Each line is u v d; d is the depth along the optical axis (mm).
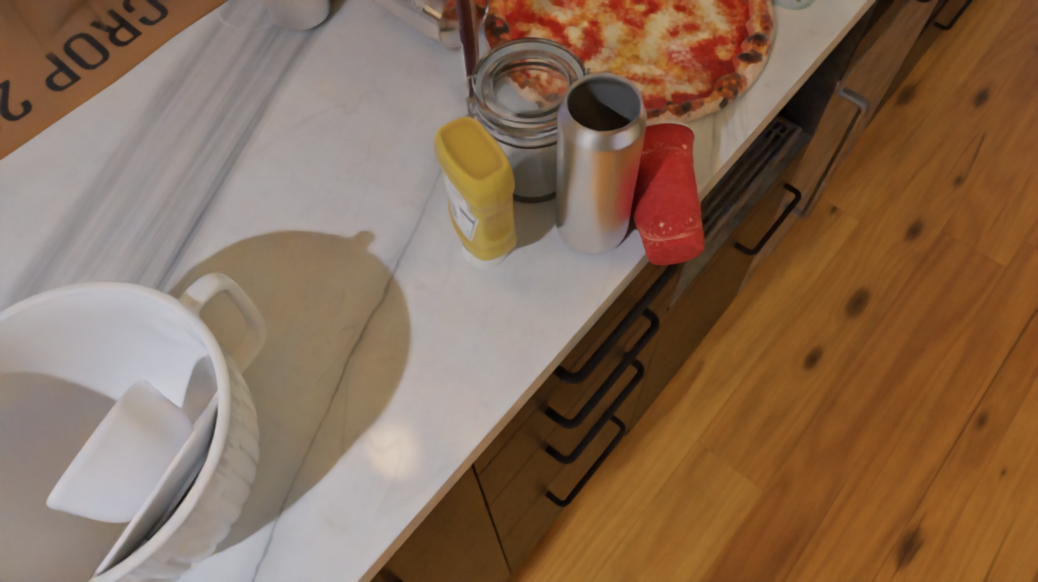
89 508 460
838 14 802
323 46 797
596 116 597
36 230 696
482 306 648
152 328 552
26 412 549
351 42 799
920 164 2025
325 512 570
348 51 793
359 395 613
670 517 1608
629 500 1626
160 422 480
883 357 1767
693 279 1127
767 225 1470
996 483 1625
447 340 634
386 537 560
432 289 657
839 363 1763
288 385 618
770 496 1623
